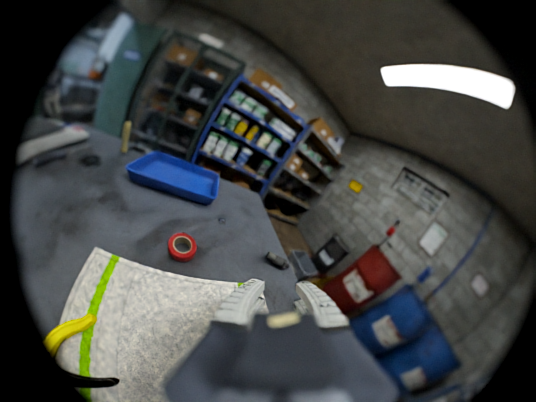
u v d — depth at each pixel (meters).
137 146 0.234
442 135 0.458
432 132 0.571
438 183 0.781
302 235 2.742
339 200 2.243
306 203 2.824
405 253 1.049
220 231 0.289
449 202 0.625
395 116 0.928
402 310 0.517
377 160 1.718
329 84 1.267
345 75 0.895
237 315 0.064
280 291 0.245
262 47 0.801
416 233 0.991
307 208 2.641
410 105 0.586
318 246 2.314
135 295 0.065
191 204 0.286
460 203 0.475
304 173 2.140
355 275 1.043
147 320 0.056
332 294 1.140
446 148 0.502
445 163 0.638
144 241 0.128
